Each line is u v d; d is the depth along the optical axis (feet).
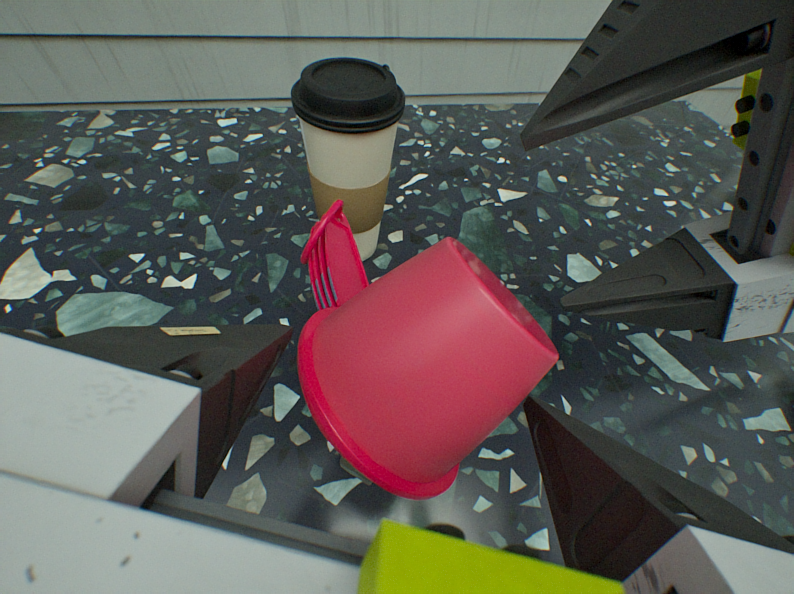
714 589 0.184
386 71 0.808
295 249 1.197
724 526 0.229
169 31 2.057
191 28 2.068
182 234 1.199
